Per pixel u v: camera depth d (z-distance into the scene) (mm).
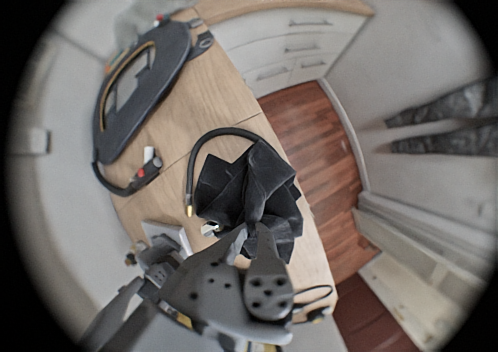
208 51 166
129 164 188
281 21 241
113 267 106
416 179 372
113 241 148
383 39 191
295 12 198
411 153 351
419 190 354
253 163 139
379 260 1034
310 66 594
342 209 1068
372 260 1131
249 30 262
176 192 190
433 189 245
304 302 216
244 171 169
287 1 145
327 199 1061
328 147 1023
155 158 162
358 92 614
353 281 1036
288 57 499
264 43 354
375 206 790
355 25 229
